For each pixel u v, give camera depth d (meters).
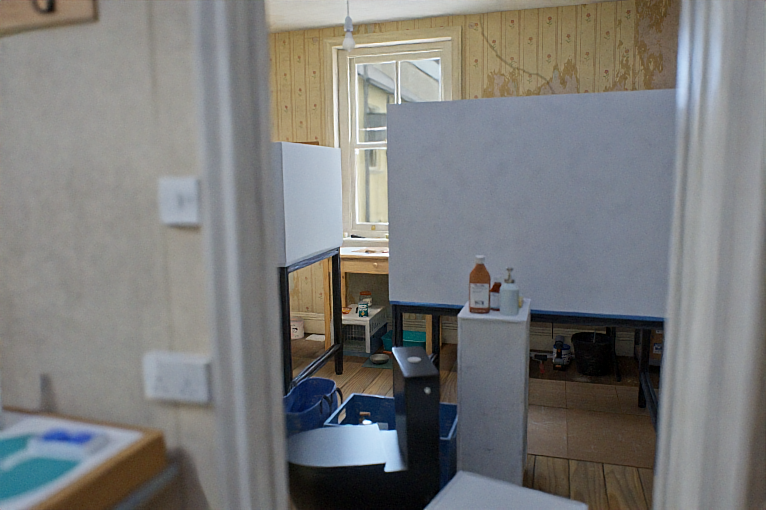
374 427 2.194
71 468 0.981
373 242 4.649
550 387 3.623
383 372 3.957
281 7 3.976
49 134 1.180
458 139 2.602
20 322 1.280
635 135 2.356
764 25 0.763
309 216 3.256
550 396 3.477
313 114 4.687
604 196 2.429
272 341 1.171
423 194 2.689
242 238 1.077
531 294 2.590
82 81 1.137
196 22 1.012
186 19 1.049
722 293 0.835
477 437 2.307
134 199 1.139
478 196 2.606
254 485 1.149
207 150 1.044
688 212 0.914
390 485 1.940
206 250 1.074
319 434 2.140
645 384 3.060
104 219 1.168
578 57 4.036
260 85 1.094
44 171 1.198
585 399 3.421
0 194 1.244
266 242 1.135
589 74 4.030
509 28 4.145
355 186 4.804
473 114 2.563
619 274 2.451
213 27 1.021
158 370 1.130
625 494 2.404
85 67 1.130
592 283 2.493
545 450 2.798
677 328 1.058
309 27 4.532
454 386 3.676
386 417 2.820
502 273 2.620
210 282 1.079
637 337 4.152
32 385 1.296
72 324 1.234
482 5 3.994
